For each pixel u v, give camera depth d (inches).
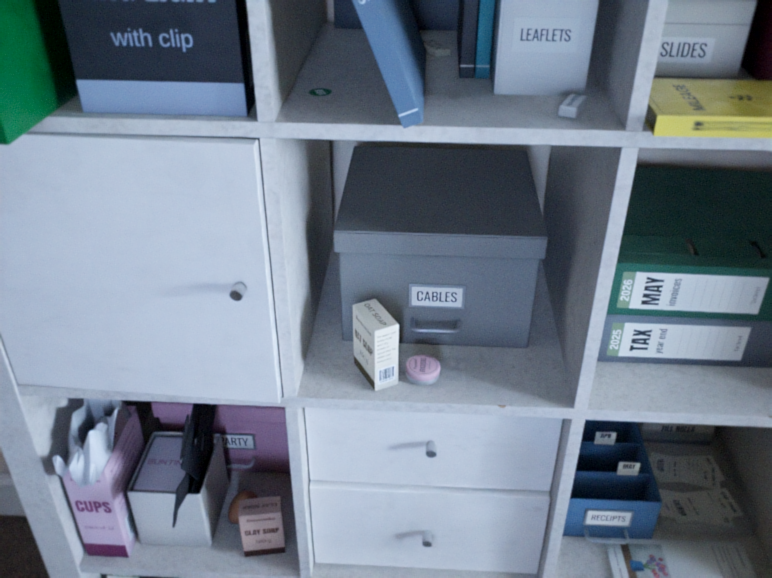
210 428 45.76
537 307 42.96
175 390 36.25
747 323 37.07
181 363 35.28
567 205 39.24
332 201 49.45
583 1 29.52
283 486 49.89
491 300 38.23
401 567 44.71
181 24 27.59
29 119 28.06
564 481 38.56
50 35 29.11
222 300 33.04
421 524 42.45
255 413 47.74
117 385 36.47
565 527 46.16
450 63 35.27
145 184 30.28
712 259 35.96
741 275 35.52
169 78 28.72
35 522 42.64
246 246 31.39
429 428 38.91
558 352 39.51
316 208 40.99
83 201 31.01
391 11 28.51
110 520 43.39
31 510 42.09
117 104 29.41
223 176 29.73
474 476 40.63
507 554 43.44
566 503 39.44
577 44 30.42
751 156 46.13
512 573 44.39
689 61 33.23
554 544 41.25
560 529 40.56
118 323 34.35
